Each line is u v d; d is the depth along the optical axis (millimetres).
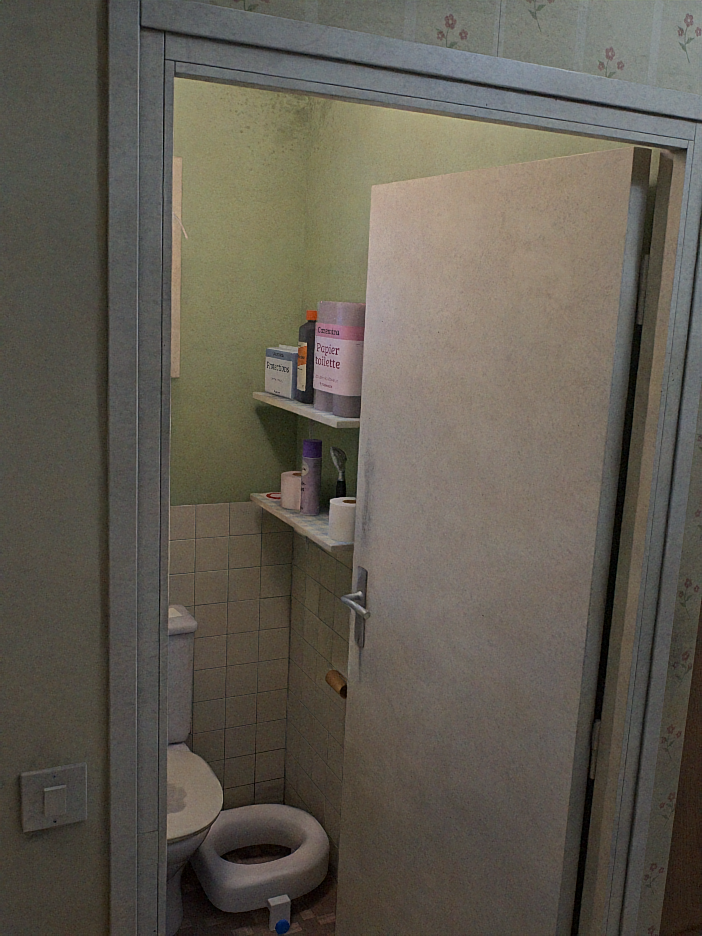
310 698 2926
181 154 2620
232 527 2906
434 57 1144
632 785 1561
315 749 2904
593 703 1595
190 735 2979
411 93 1148
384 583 2123
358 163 2470
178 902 2543
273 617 3029
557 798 1638
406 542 2032
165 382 1083
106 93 995
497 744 1783
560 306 1567
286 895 2589
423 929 2053
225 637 2967
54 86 971
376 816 2212
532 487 1654
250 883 2541
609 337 1472
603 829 1582
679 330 1413
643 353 1469
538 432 1633
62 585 1075
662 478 1456
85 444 1056
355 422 2281
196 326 2733
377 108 2359
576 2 1226
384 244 2047
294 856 2656
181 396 2754
